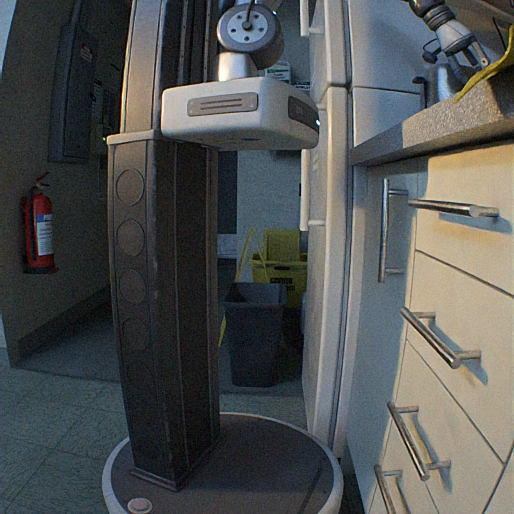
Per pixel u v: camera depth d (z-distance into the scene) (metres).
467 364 0.380
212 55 0.704
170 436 0.673
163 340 0.643
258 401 1.527
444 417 0.421
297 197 2.914
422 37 0.864
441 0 0.509
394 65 0.887
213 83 0.535
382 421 0.692
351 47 0.888
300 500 0.665
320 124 1.092
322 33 0.921
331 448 1.109
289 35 2.685
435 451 0.429
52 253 1.824
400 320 0.641
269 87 0.510
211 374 0.813
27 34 1.508
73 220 2.361
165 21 0.552
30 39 1.549
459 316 0.413
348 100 0.924
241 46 0.555
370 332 0.851
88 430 1.233
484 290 0.355
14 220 1.701
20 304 1.771
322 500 0.662
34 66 1.657
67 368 1.709
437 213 0.487
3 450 1.009
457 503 0.335
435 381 0.466
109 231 0.635
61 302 2.223
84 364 1.774
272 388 1.639
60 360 1.788
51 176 2.037
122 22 2.698
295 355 1.992
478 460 0.316
